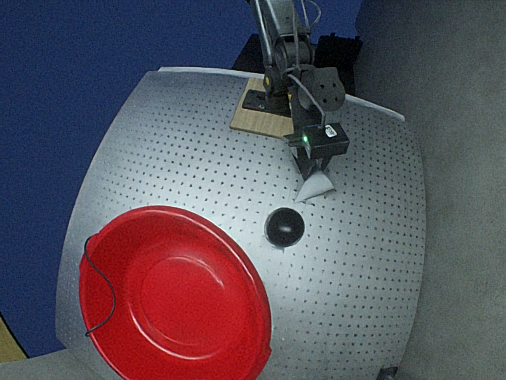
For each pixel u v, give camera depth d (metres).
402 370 0.403
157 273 0.406
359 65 1.723
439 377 0.236
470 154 0.416
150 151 0.514
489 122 0.318
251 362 0.243
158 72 0.632
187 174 0.493
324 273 0.422
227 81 0.609
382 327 0.372
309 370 0.340
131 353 0.276
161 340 0.352
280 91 0.447
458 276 0.376
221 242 0.306
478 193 0.369
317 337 0.371
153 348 0.334
